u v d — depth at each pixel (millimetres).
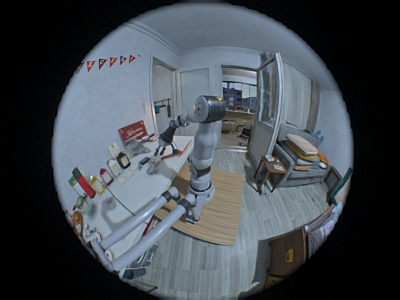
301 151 629
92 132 295
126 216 201
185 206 131
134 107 732
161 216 319
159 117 2121
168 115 1961
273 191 983
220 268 263
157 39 386
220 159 1828
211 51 986
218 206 380
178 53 1025
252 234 545
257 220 679
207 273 219
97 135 356
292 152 818
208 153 242
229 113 3446
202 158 253
